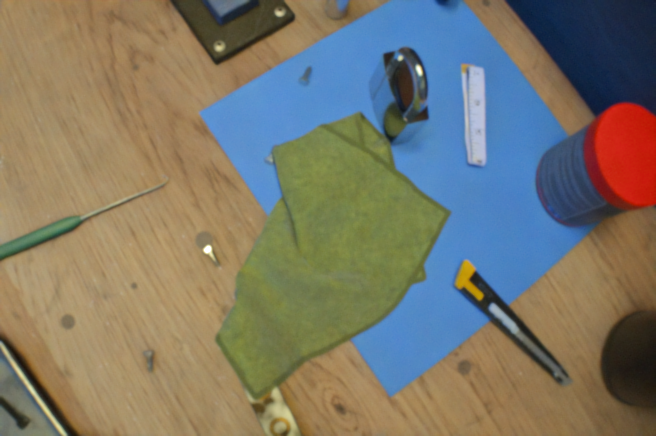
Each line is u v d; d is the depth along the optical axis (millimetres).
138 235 414
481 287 391
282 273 382
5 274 405
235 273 407
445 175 423
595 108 485
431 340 390
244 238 414
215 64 451
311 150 403
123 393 383
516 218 414
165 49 455
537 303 399
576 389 379
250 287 387
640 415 370
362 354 388
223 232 415
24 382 378
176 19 462
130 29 460
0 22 464
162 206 420
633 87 423
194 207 420
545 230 411
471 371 386
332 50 451
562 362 385
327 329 387
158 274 406
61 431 347
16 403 375
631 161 327
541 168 413
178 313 399
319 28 460
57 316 397
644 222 415
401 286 397
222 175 426
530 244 408
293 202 397
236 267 408
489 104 440
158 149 432
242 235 414
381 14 461
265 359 355
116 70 450
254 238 414
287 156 404
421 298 398
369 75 446
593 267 405
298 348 388
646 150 329
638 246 409
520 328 385
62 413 378
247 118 436
